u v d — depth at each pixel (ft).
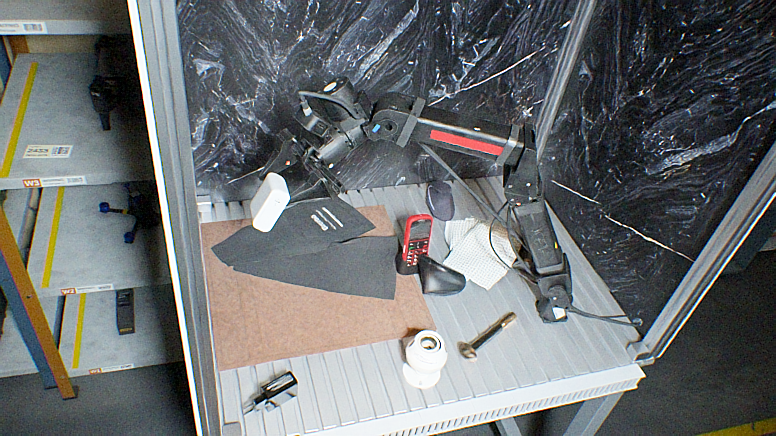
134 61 4.898
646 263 4.115
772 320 8.637
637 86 4.022
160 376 6.776
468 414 3.621
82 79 5.628
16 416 6.240
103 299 6.877
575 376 3.922
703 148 3.557
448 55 4.373
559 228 4.957
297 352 3.757
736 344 8.219
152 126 1.859
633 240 4.215
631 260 4.256
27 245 7.403
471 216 4.901
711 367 7.874
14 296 5.523
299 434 3.395
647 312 4.155
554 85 4.752
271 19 3.811
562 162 4.927
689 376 7.722
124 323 6.466
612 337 4.238
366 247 4.473
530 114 4.990
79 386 6.566
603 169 4.444
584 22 4.420
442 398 3.669
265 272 4.185
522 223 3.682
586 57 4.497
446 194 4.822
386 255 4.434
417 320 4.060
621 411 7.214
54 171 4.677
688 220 3.723
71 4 4.066
